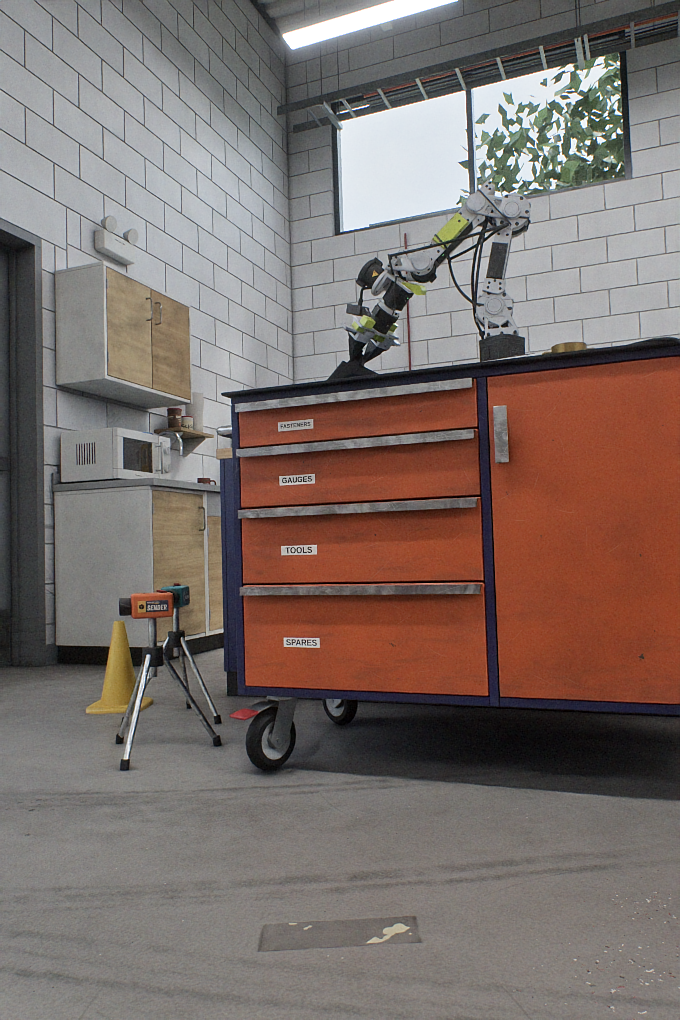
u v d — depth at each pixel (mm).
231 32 6002
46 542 3923
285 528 1855
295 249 6800
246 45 6226
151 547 3747
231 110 5943
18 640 3872
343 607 1792
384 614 1754
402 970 977
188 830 1495
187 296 5245
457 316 6235
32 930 1111
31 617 3856
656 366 1560
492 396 1681
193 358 5277
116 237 4451
